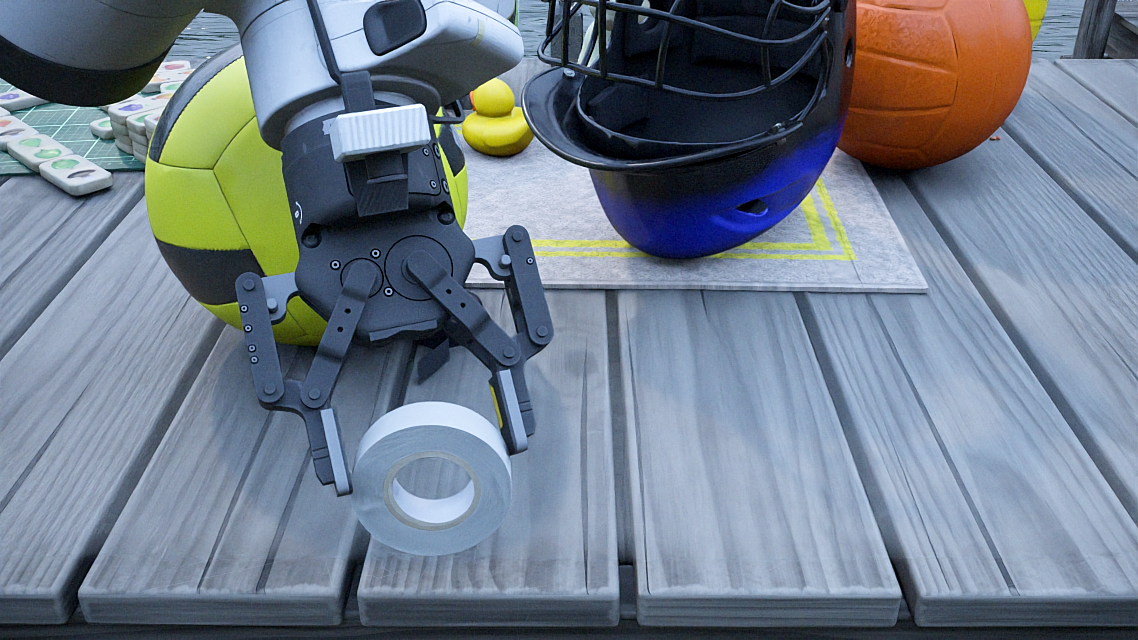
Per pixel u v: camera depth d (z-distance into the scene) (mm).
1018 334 750
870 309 774
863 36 885
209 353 753
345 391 683
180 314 771
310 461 620
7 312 773
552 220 894
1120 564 544
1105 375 697
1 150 1041
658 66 669
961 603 528
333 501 589
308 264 472
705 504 585
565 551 553
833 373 709
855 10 771
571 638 558
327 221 466
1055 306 777
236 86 615
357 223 477
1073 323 756
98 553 576
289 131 489
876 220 892
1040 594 527
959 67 869
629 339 736
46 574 540
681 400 672
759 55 903
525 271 495
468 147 1040
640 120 904
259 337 458
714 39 898
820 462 617
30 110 1144
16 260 845
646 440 636
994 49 871
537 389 684
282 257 611
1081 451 627
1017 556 550
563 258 833
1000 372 701
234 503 588
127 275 823
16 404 672
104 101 521
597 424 651
